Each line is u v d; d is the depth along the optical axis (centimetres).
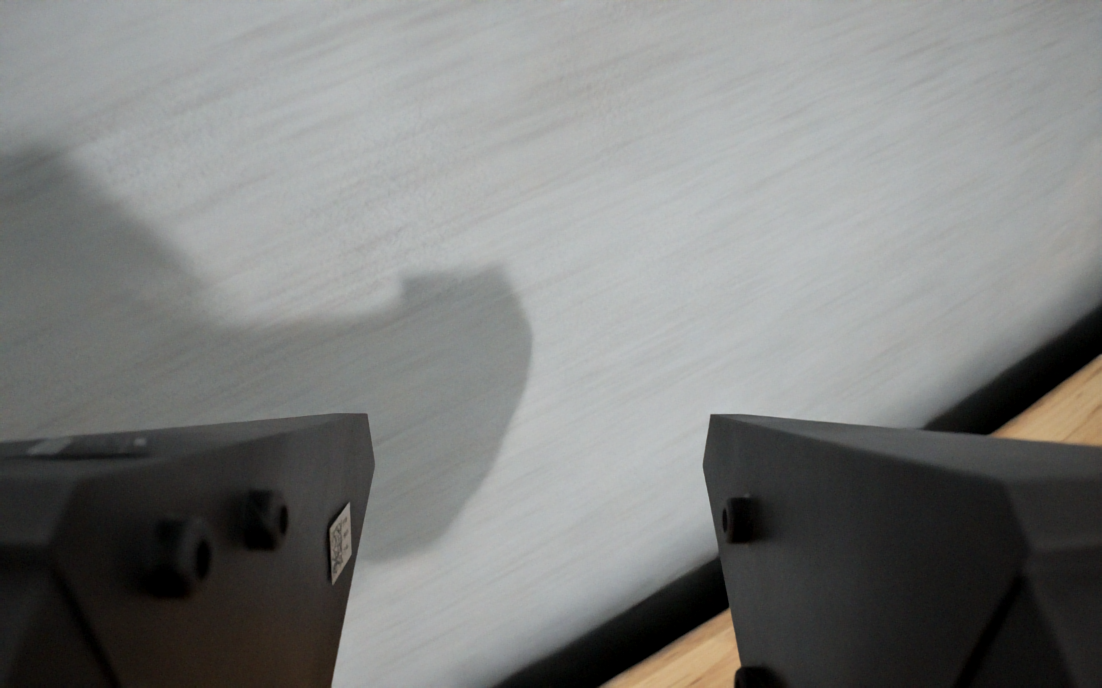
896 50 21.4
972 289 35.5
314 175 15.3
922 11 20.8
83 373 15.6
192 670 6.5
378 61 14.4
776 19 18.5
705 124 19.7
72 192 13.1
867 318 31.7
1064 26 25.0
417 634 30.7
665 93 18.4
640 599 40.5
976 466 5.6
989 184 29.6
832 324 30.5
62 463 5.7
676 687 35.2
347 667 29.8
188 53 12.6
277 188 15.1
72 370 15.4
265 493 8.0
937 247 30.8
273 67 13.5
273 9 12.8
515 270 19.9
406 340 19.6
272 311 17.0
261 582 8.3
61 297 14.3
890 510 6.5
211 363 17.1
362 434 13.4
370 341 19.1
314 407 19.6
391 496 23.7
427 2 14.1
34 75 11.6
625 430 27.9
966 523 5.2
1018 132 28.1
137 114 12.8
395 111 15.3
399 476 23.2
